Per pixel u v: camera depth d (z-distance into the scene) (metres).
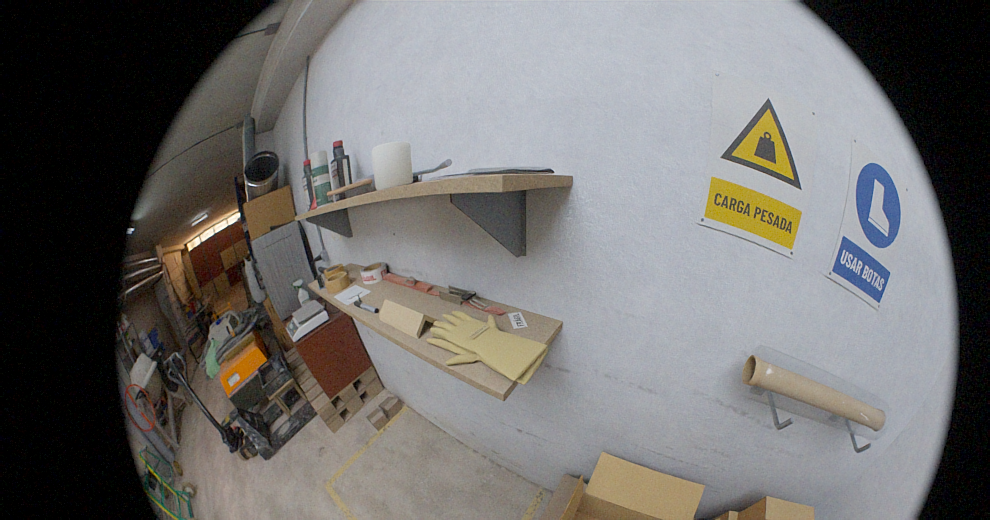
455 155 0.501
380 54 0.358
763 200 0.269
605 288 0.521
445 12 0.242
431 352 0.514
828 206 0.190
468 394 1.095
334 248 1.112
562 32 0.241
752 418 0.476
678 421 0.606
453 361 0.471
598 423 0.768
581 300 0.566
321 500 1.012
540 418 0.911
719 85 0.196
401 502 1.155
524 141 0.419
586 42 0.243
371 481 1.224
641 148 0.335
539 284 0.598
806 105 0.115
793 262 0.285
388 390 1.873
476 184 0.270
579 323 0.603
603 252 0.480
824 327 0.286
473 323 0.527
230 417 0.860
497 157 0.464
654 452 0.717
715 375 0.485
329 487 1.105
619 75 0.267
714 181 0.302
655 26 0.170
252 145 0.803
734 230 0.326
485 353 0.458
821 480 0.392
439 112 0.444
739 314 0.394
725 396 0.494
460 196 0.346
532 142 0.414
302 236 1.401
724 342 0.439
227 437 0.776
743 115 0.207
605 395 0.688
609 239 0.460
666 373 0.552
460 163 0.509
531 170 0.324
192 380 1.292
